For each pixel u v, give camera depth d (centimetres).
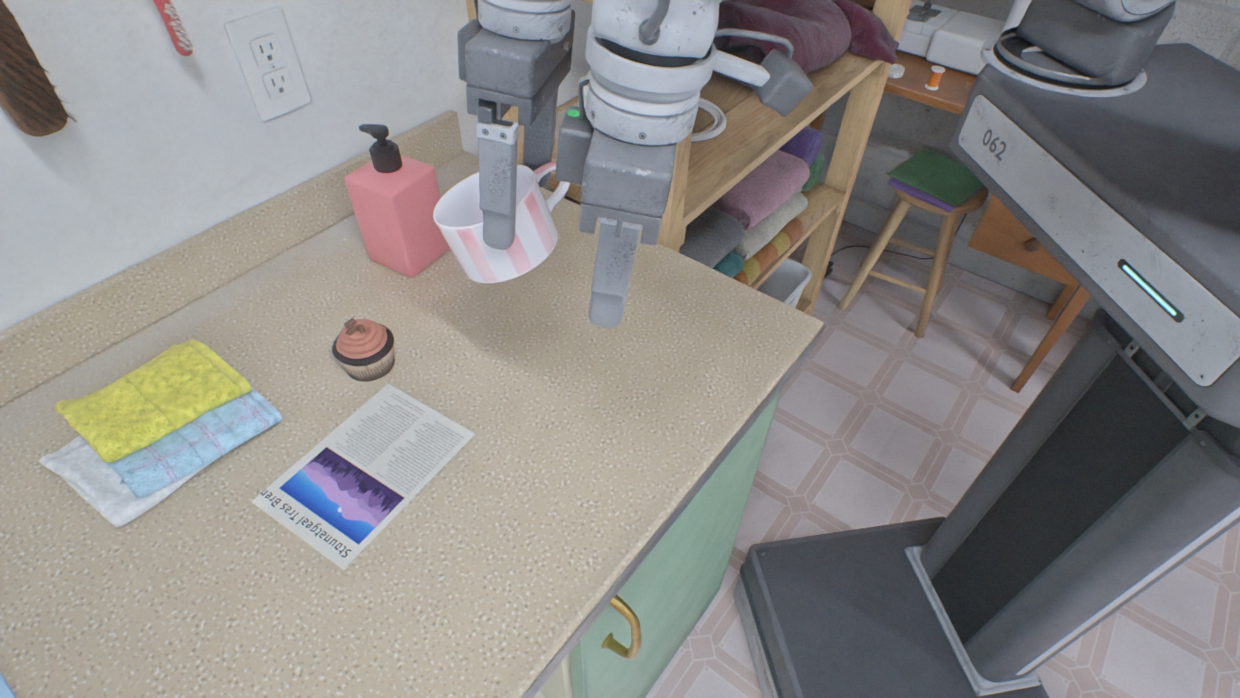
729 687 138.1
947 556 120.3
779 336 81.1
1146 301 48.8
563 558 61.0
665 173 35.7
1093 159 53.0
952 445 181.1
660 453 69.1
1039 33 66.0
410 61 94.8
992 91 62.0
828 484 172.0
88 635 55.6
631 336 80.6
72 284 73.5
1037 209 58.0
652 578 83.4
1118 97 60.5
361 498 64.7
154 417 65.4
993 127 62.2
